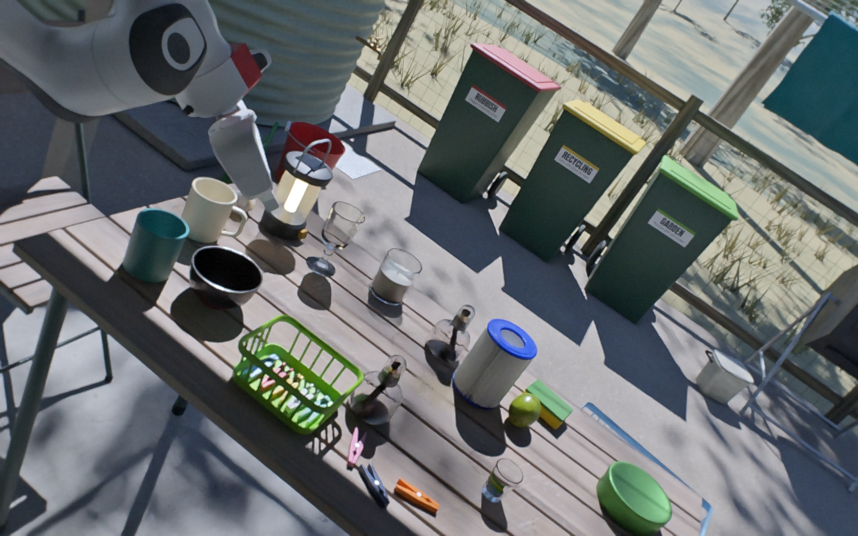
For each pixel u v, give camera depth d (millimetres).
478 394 1246
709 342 4316
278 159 3395
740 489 2992
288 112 3510
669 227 3678
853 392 4093
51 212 1527
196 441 1787
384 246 3201
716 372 3567
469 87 3896
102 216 1598
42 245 1037
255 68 830
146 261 1062
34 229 1446
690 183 3602
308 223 1501
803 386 4592
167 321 1040
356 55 3804
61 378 1734
